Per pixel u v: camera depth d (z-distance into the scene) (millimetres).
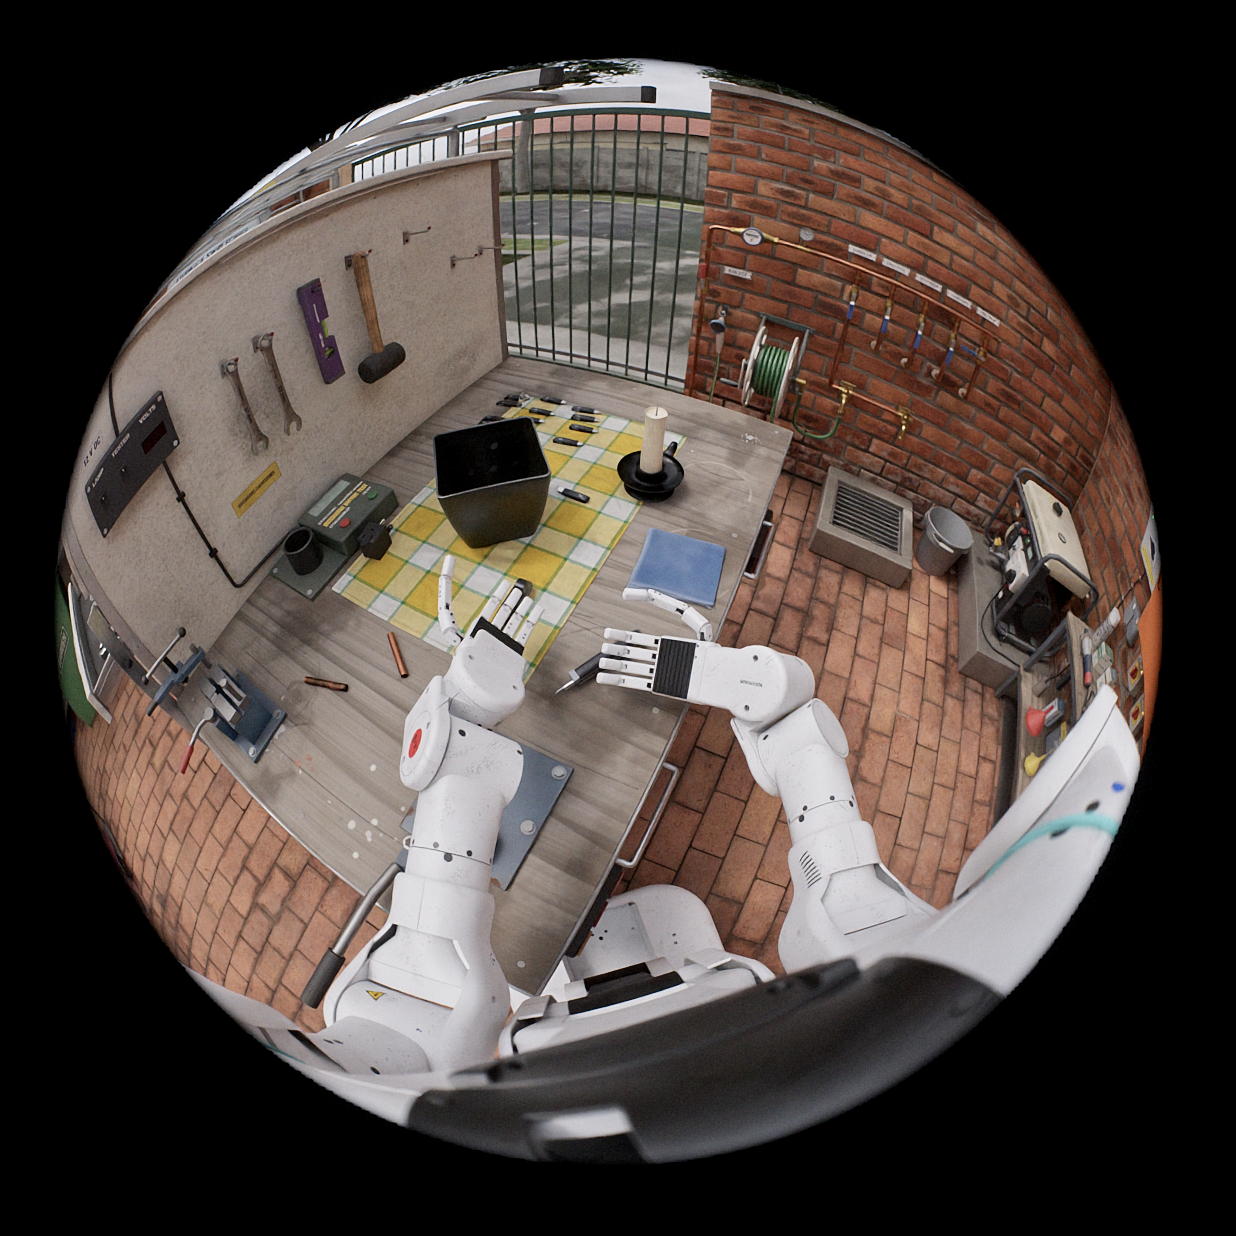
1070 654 1177
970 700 1730
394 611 833
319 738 690
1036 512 1486
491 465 945
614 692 762
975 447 1801
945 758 1586
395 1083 66
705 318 2036
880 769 1579
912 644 1896
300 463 861
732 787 1561
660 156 1579
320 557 878
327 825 610
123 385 332
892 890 359
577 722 732
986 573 1923
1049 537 1365
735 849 1437
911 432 1960
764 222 1524
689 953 942
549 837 631
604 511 983
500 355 1350
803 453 2371
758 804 1525
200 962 867
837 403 2065
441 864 361
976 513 2039
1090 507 1397
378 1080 65
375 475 1054
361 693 742
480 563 899
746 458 1107
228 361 541
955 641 1907
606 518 971
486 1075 68
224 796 1396
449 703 465
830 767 460
